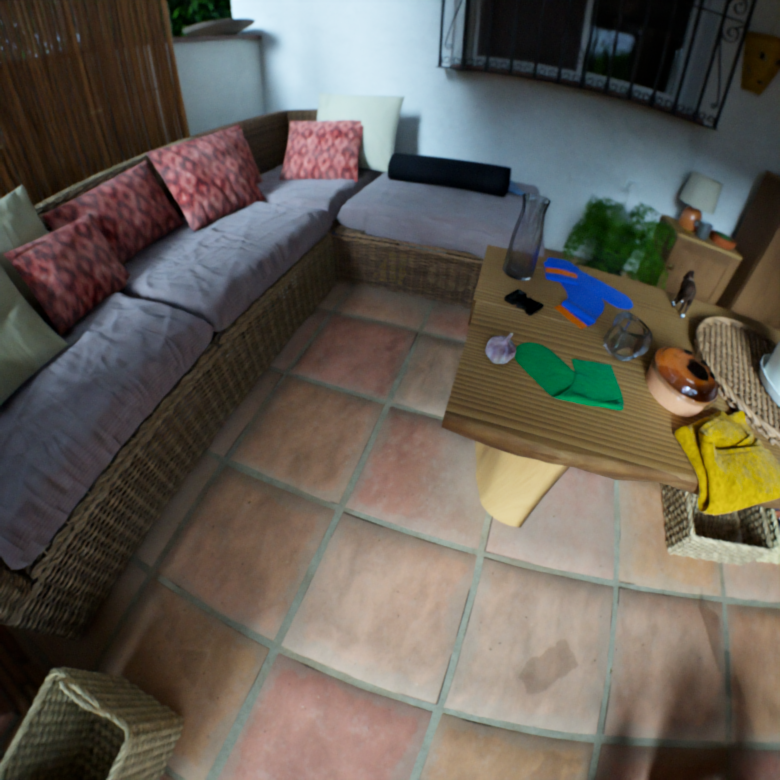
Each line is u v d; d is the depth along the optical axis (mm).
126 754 344
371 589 817
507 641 710
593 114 1509
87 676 463
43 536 529
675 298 789
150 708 500
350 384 1314
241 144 1560
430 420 1201
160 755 440
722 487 403
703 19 985
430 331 1532
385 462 1087
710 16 943
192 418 988
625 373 614
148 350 810
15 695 387
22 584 478
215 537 895
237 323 1097
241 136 1569
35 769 311
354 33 1608
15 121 753
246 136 1717
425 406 1244
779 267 1230
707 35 1002
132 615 707
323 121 1699
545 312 747
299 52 1764
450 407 561
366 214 1469
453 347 1460
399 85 1770
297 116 1935
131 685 561
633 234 1465
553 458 507
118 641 651
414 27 1501
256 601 780
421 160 1602
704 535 787
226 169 1358
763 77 906
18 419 633
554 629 719
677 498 859
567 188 1853
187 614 734
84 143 1052
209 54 1483
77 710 441
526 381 600
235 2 1579
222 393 1108
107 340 836
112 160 1208
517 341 675
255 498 989
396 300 1691
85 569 648
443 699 622
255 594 793
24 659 534
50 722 373
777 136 1081
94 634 649
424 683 650
